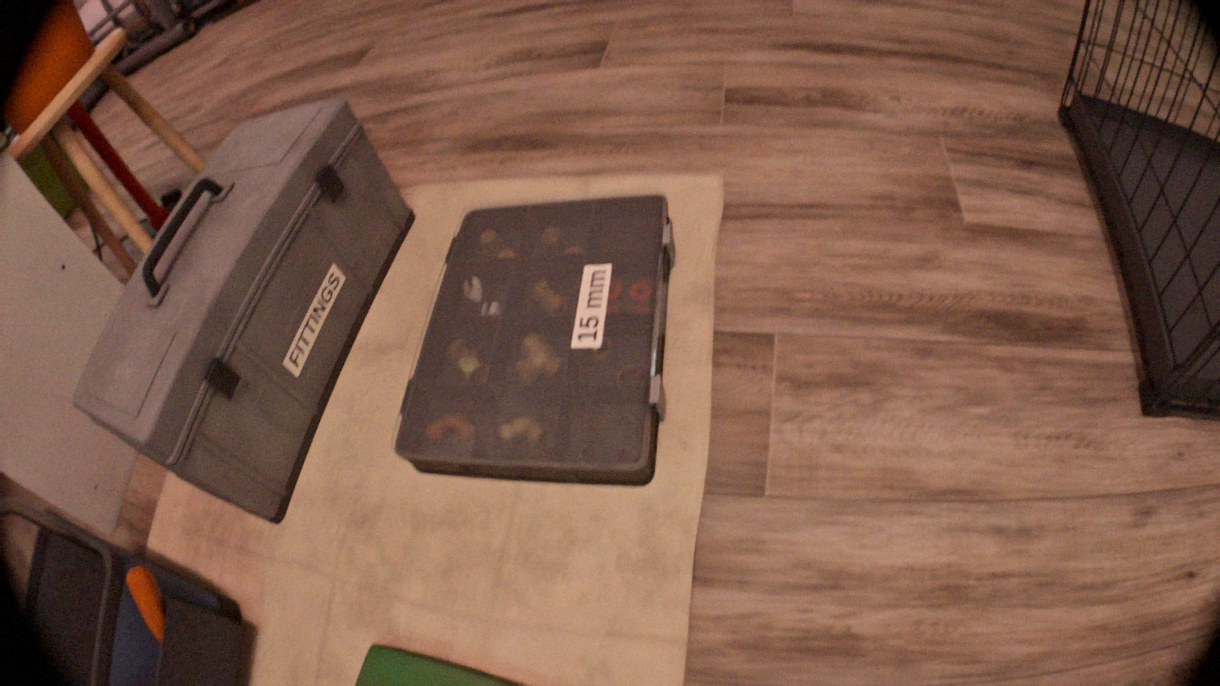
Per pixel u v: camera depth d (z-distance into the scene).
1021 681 0.361
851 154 0.719
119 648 0.333
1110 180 0.557
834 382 0.557
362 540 0.552
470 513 0.551
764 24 0.932
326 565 0.542
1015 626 0.391
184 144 0.807
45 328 0.502
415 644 0.485
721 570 0.483
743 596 0.467
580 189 0.763
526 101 0.909
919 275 0.603
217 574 0.551
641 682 0.439
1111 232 0.555
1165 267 0.505
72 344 0.553
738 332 0.607
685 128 0.798
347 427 0.631
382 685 0.434
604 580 0.494
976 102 0.744
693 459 0.542
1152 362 0.449
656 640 0.456
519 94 0.926
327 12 1.491
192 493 0.619
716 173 0.736
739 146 0.759
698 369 0.592
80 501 0.549
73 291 0.551
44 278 0.495
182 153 0.810
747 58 0.875
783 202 0.692
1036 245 0.593
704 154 0.761
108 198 0.612
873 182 0.687
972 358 0.538
